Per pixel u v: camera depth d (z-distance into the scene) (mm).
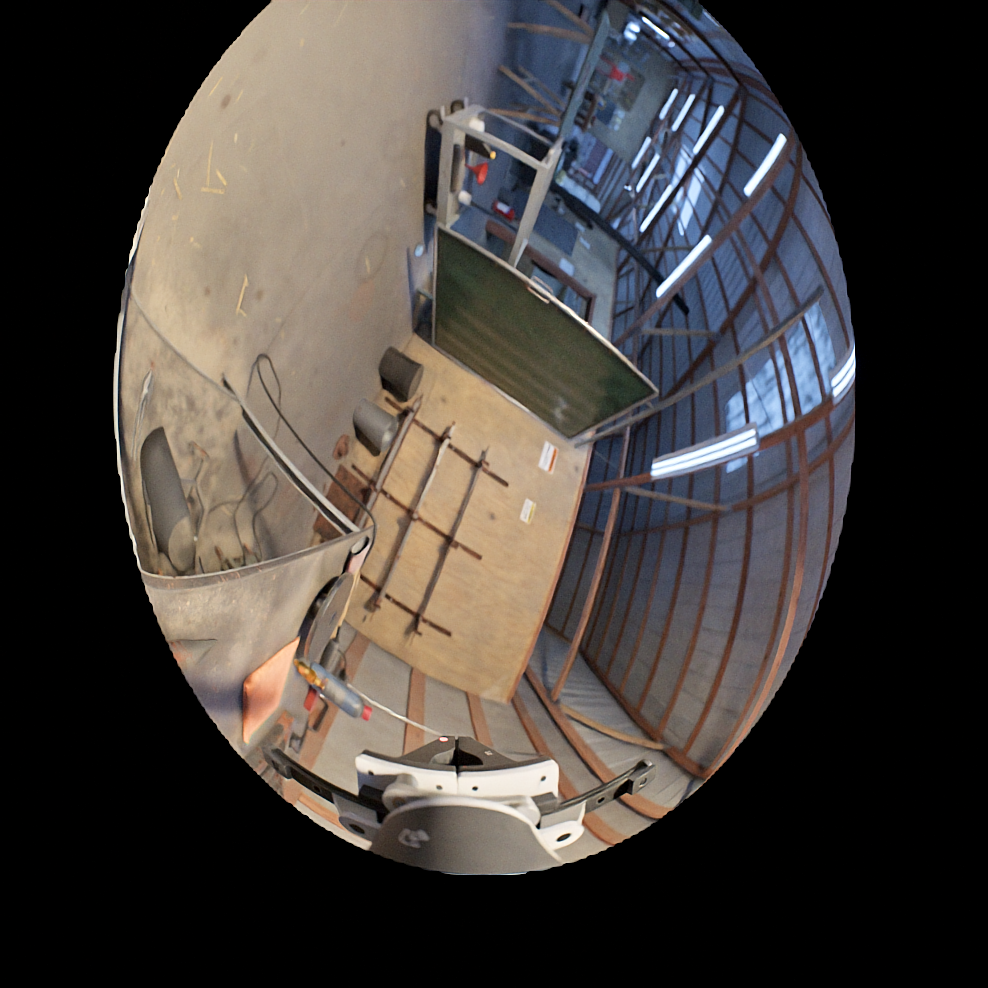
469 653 1736
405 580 1831
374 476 2033
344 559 389
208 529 511
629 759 817
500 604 1941
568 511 2350
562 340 1529
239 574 103
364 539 479
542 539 2209
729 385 2301
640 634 2505
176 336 275
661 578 2694
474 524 2120
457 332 2091
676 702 1119
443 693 1476
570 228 3804
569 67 2797
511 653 1803
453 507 2124
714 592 1502
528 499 2300
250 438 778
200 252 291
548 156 962
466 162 1431
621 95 5299
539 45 1472
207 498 408
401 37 512
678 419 3733
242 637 94
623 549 4395
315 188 666
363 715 296
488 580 1991
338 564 360
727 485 1925
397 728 875
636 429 5616
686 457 1633
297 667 216
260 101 234
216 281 399
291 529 1336
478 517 2147
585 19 1579
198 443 357
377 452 2102
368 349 1733
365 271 1286
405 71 679
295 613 214
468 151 1366
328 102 479
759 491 1309
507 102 1782
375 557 1826
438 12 519
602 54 4403
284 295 759
